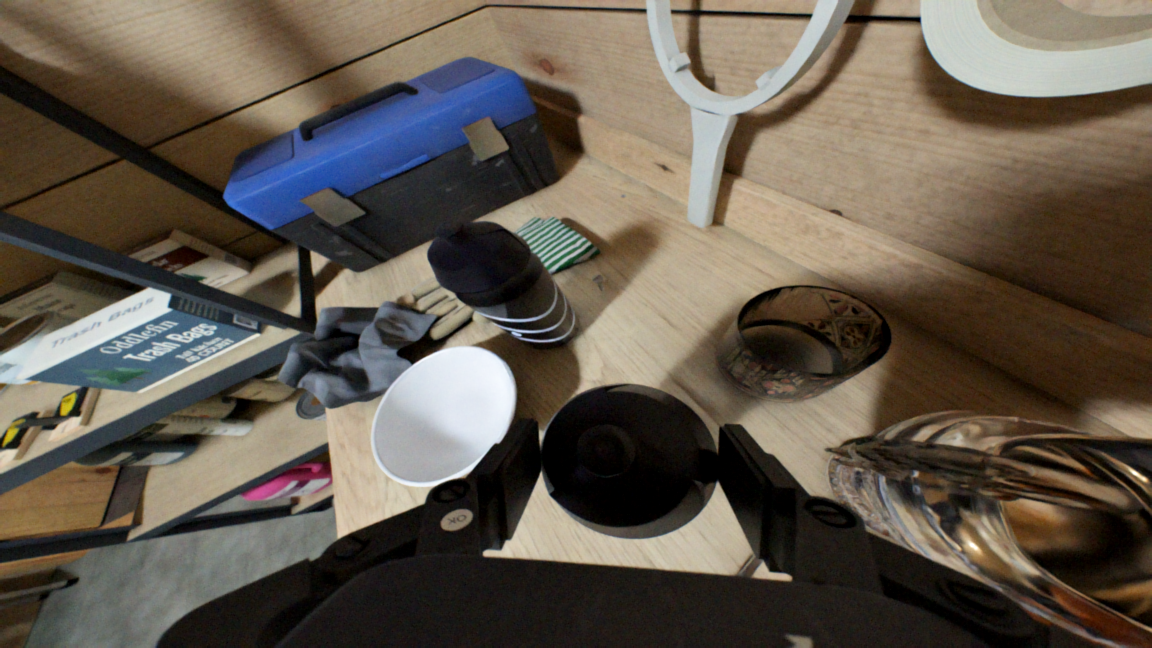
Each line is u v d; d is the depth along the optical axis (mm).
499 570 53
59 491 1334
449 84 398
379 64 518
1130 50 95
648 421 113
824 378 182
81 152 459
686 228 396
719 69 270
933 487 126
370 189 407
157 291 446
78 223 517
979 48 116
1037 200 174
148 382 480
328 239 437
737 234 371
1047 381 215
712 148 259
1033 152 164
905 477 133
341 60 496
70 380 427
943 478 98
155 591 1148
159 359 459
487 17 529
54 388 554
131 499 1413
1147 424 188
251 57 456
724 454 111
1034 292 203
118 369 444
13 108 406
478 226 210
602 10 335
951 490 123
